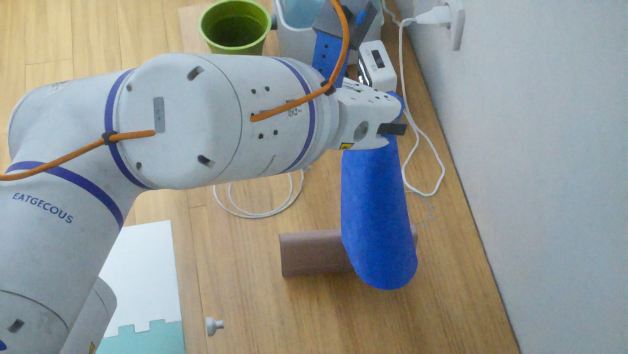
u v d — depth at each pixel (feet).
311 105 2.363
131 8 9.154
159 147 2.122
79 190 2.199
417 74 5.061
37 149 2.251
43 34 8.937
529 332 3.925
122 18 9.069
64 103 2.341
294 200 4.554
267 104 2.190
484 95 4.040
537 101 3.410
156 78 2.105
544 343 3.754
